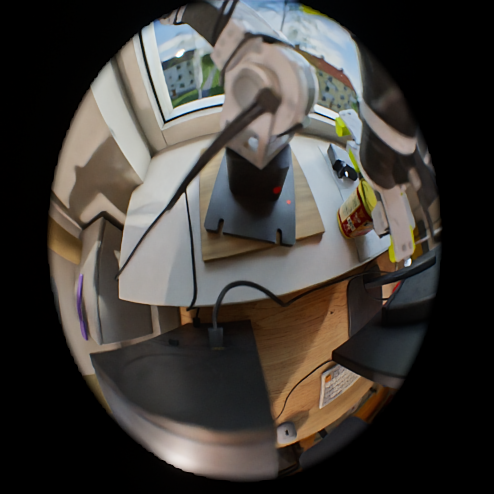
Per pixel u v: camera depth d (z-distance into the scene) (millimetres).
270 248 182
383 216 67
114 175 164
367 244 181
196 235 186
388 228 68
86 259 168
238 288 166
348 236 177
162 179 221
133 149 168
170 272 169
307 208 188
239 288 166
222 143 71
